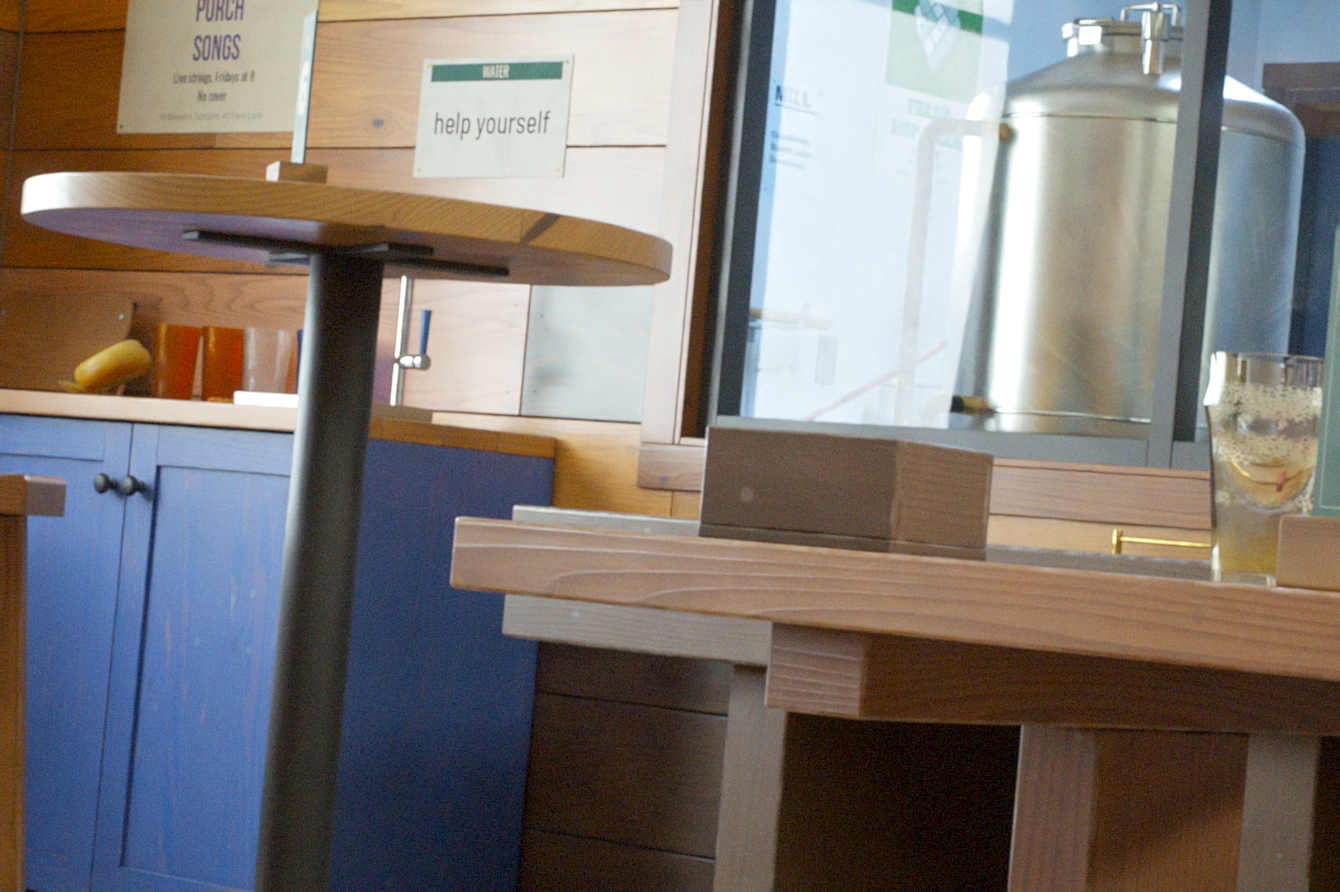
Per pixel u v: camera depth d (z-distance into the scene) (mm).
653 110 5681
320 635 3614
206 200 3347
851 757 4719
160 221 3493
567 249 3424
